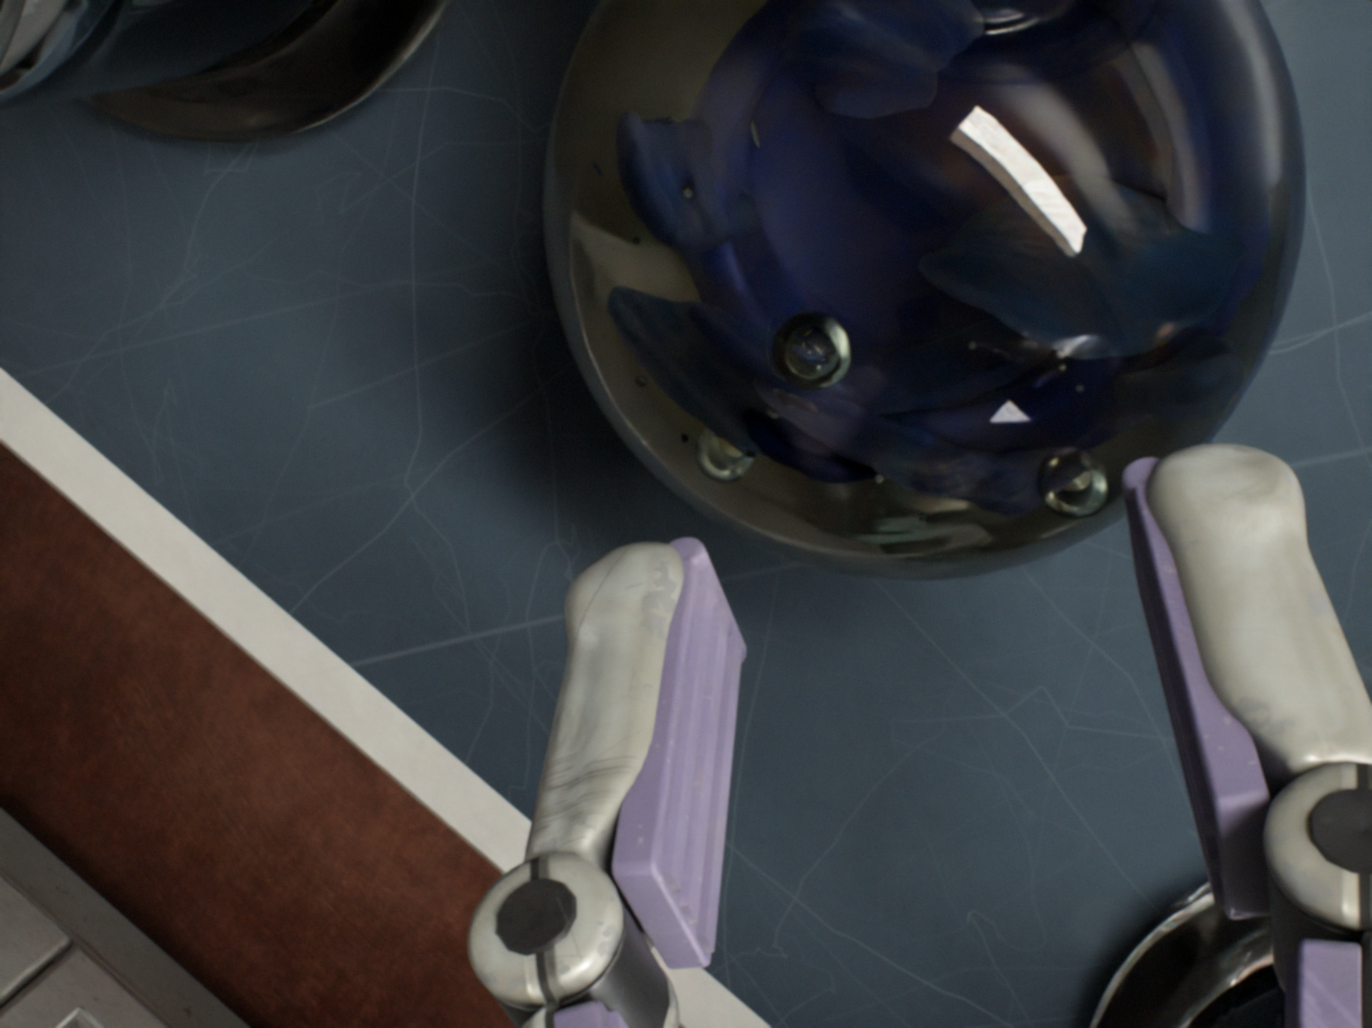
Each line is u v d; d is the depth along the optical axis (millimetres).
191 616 1493
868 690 217
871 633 213
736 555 217
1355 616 186
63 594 1554
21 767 1691
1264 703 103
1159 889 211
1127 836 210
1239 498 116
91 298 246
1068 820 212
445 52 204
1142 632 197
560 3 195
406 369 227
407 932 1546
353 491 240
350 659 254
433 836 1479
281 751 1517
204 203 230
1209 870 108
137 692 1567
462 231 214
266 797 1551
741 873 239
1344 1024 86
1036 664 205
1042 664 205
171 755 1584
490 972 107
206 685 1522
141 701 1570
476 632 241
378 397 231
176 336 242
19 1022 1484
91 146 234
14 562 1564
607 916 107
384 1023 1616
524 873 112
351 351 230
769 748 228
